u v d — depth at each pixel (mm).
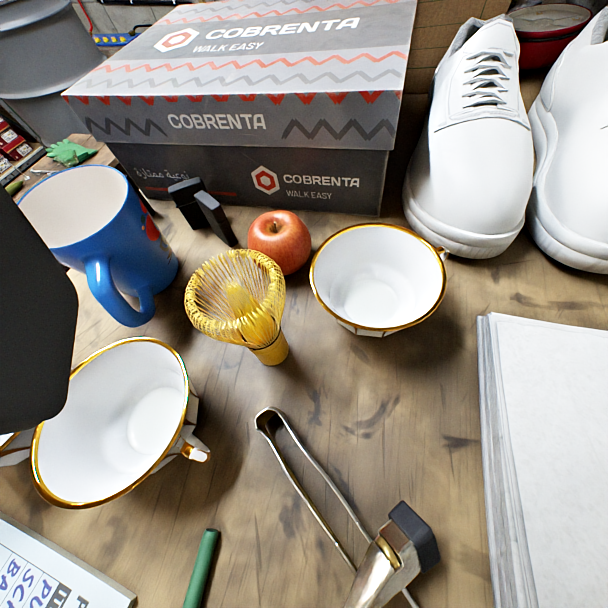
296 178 301
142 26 2131
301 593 168
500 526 165
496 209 228
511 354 201
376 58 236
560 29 373
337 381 229
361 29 273
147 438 215
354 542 176
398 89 205
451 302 252
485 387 207
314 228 323
